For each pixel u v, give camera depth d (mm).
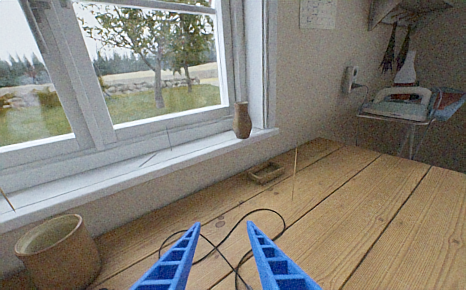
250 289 335
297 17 725
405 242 412
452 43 1491
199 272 383
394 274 353
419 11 1363
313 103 950
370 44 1138
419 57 1659
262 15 629
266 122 769
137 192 542
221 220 511
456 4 1425
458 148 1621
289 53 753
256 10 639
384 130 1775
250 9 659
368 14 1030
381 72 1355
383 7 987
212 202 583
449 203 508
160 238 469
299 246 421
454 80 1535
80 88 491
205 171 666
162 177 576
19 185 464
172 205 583
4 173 455
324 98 998
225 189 641
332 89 1021
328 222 478
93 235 504
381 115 938
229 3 689
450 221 454
